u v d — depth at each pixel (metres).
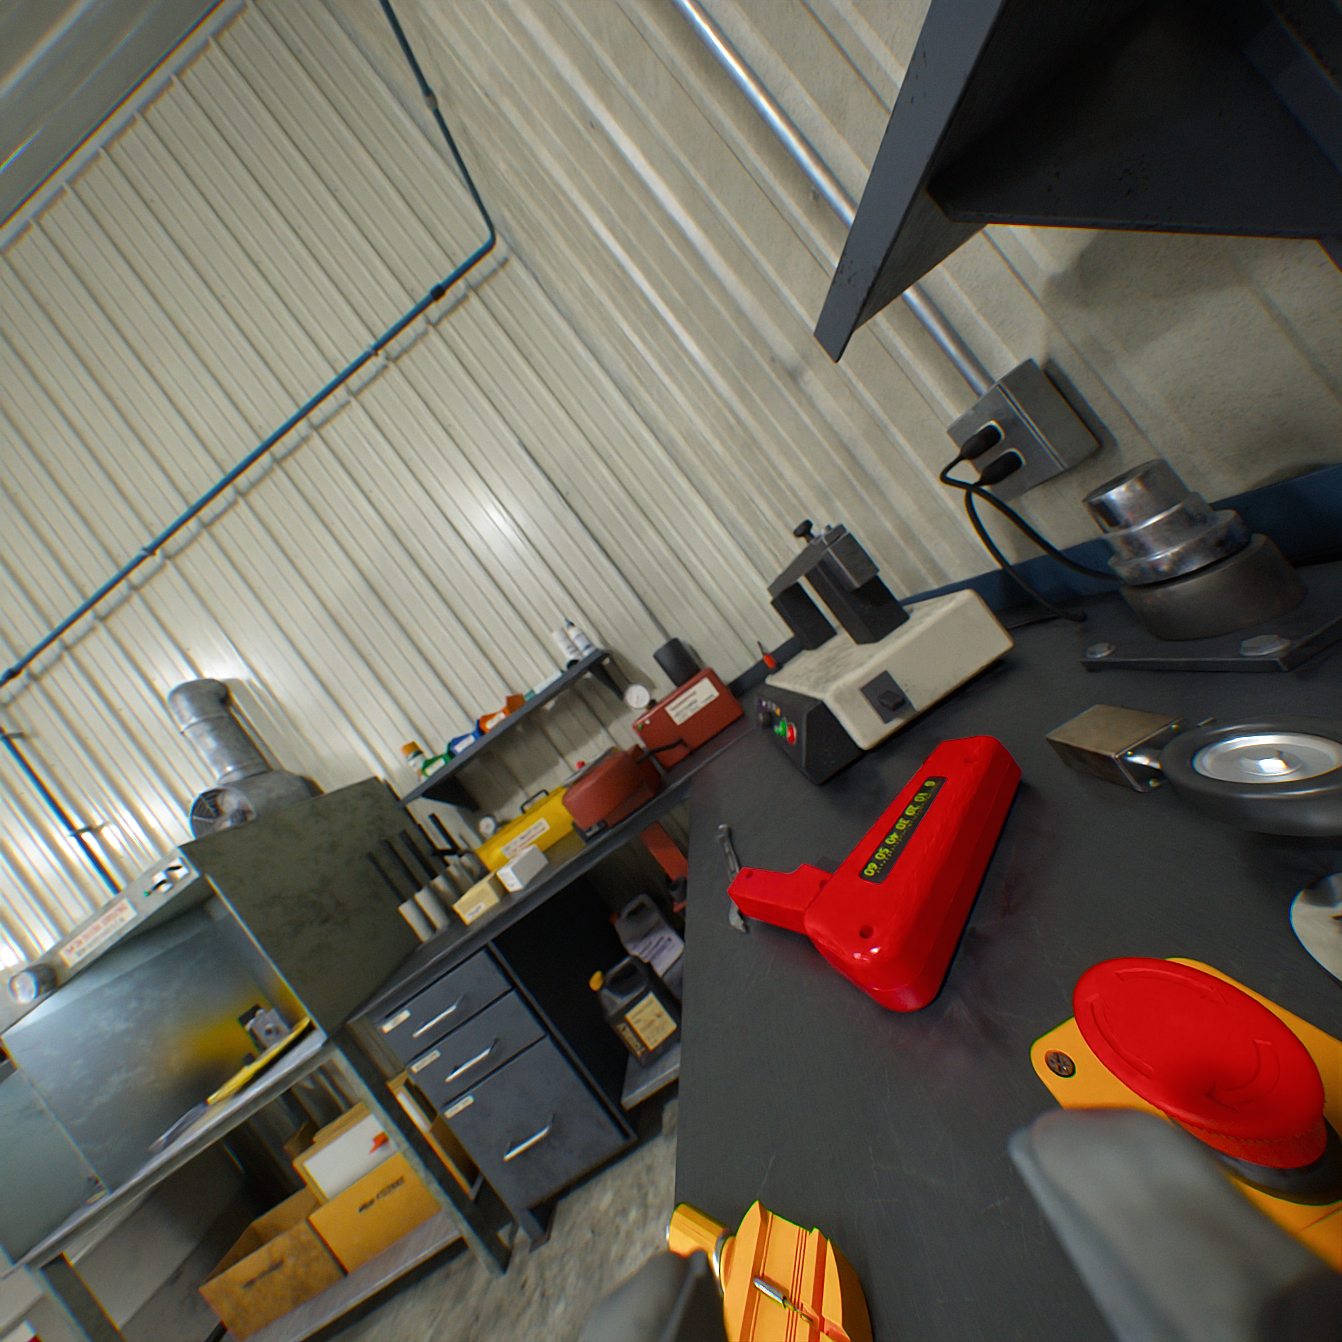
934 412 0.519
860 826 0.360
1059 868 0.216
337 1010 1.120
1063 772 0.268
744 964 0.306
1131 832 0.208
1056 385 0.390
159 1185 1.508
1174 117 0.204
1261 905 0.155
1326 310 0.246
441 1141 1.189
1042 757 0.291
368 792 1.637
